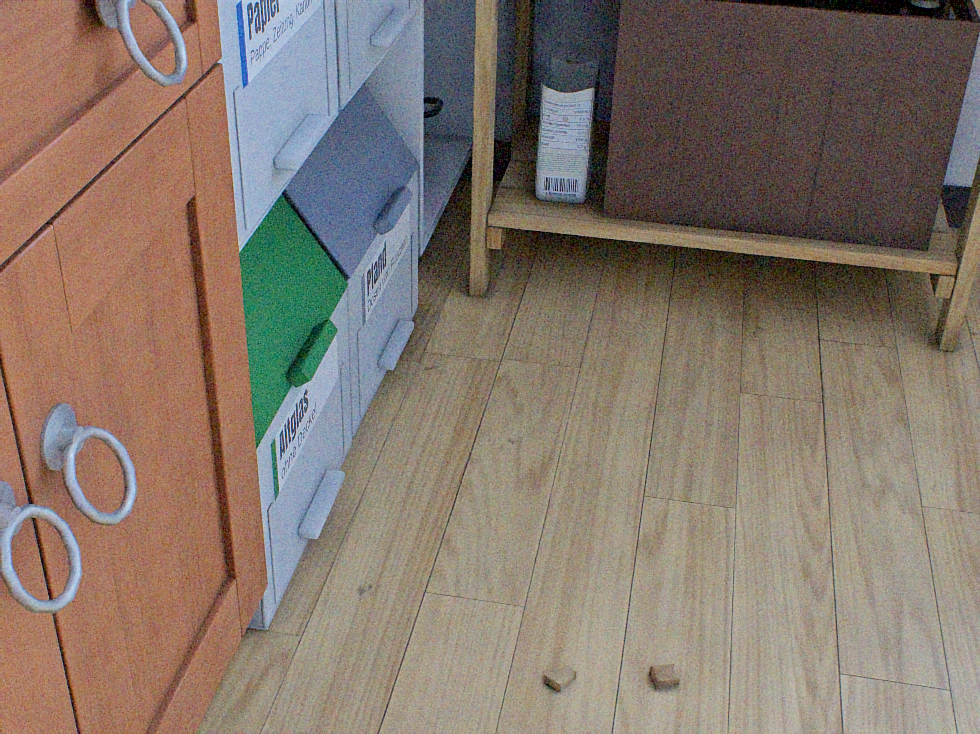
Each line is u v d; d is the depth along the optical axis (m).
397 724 1.088
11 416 0.631
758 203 1.591
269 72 0.999
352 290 1.342
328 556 1.264
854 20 1.453
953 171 1.884
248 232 0.991
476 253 1.666
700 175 1.585
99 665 0.767
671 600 1.225
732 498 1.358
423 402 1.492
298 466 1.213
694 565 1.267
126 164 0.720
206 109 0.826
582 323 1.652
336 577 1.239
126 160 0.720
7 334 0.614
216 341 0.896
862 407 1.508
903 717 1.110
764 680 1.142
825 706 1.118
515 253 1.807
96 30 0.680
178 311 0.840
